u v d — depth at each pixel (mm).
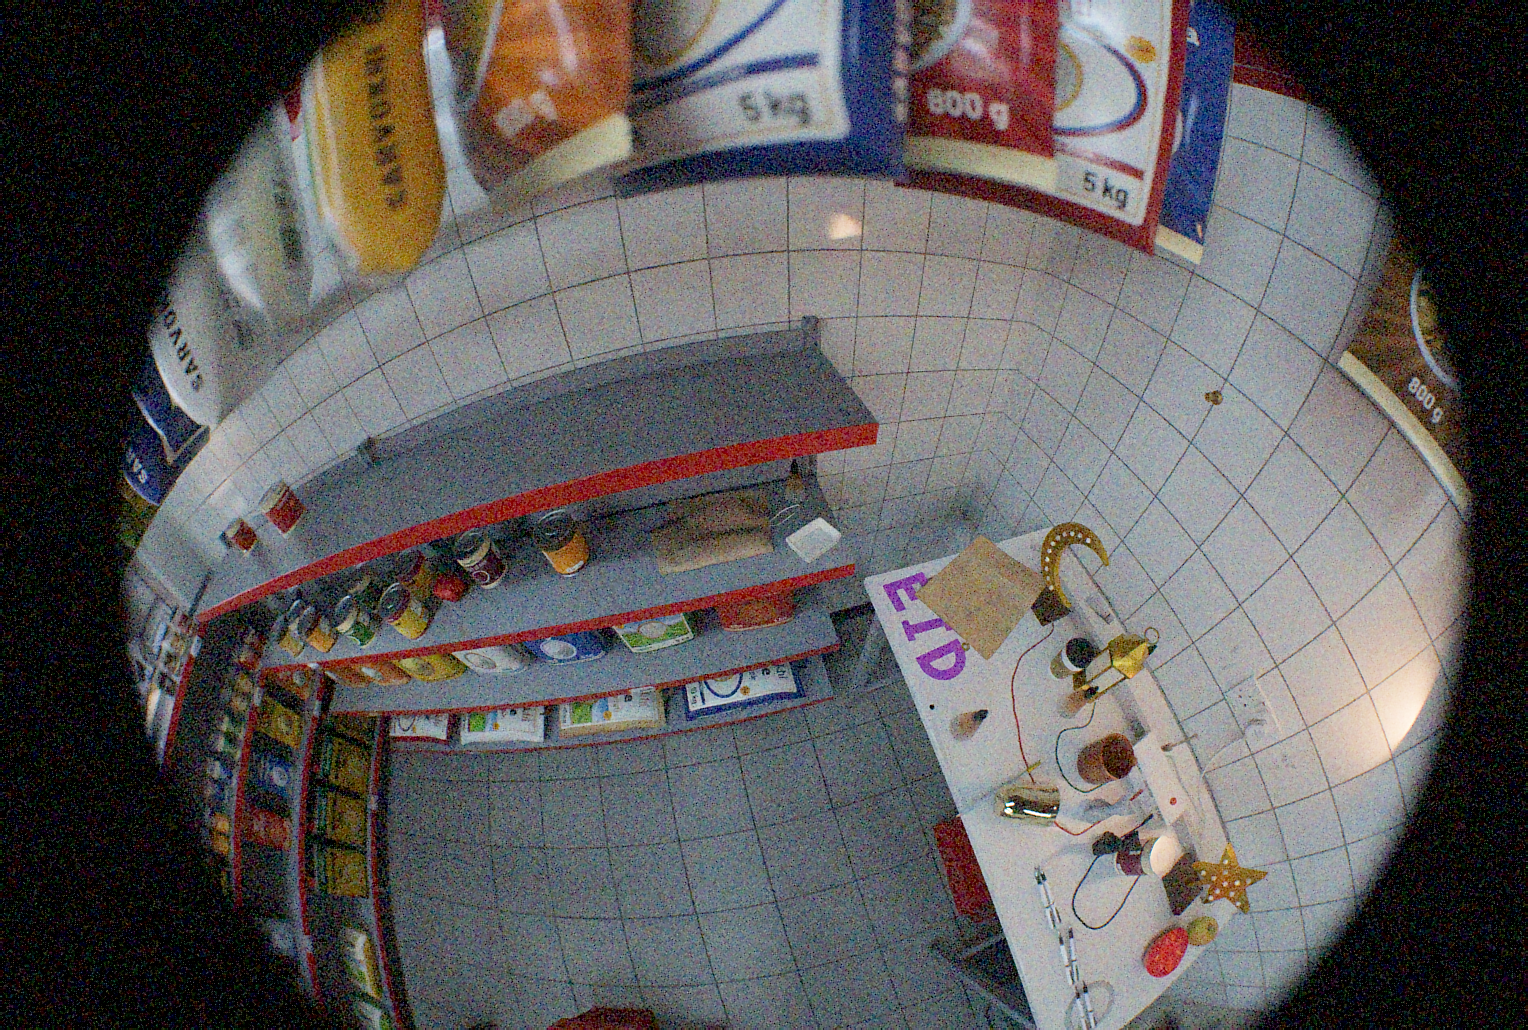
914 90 144
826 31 83
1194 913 258
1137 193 155
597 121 107
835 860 1102
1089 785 520
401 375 511
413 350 492
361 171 54
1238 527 425
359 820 719
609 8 56
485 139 111
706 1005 684
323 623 568
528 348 604
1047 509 978
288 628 509
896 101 118
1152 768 468
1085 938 318
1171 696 591
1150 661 661
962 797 547
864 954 842
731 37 94
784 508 937
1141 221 173
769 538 868
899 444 1073
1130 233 189
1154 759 479
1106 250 539
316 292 284
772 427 556
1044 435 927
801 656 1122
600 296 586
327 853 446
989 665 713
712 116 139
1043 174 162
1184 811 403
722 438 540
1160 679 628
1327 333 165
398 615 593
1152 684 634
